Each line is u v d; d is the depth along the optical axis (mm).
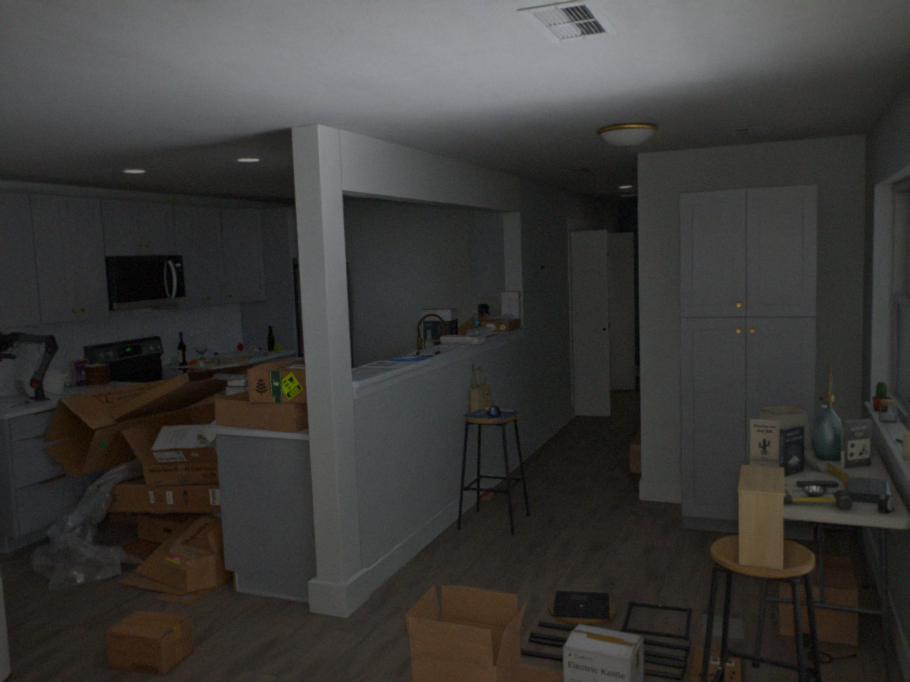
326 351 3800
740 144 5026
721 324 4645
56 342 5359
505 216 6653
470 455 5547
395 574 4403
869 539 4338
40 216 5404
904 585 3261
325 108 3321
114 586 4384
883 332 4367
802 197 4402
